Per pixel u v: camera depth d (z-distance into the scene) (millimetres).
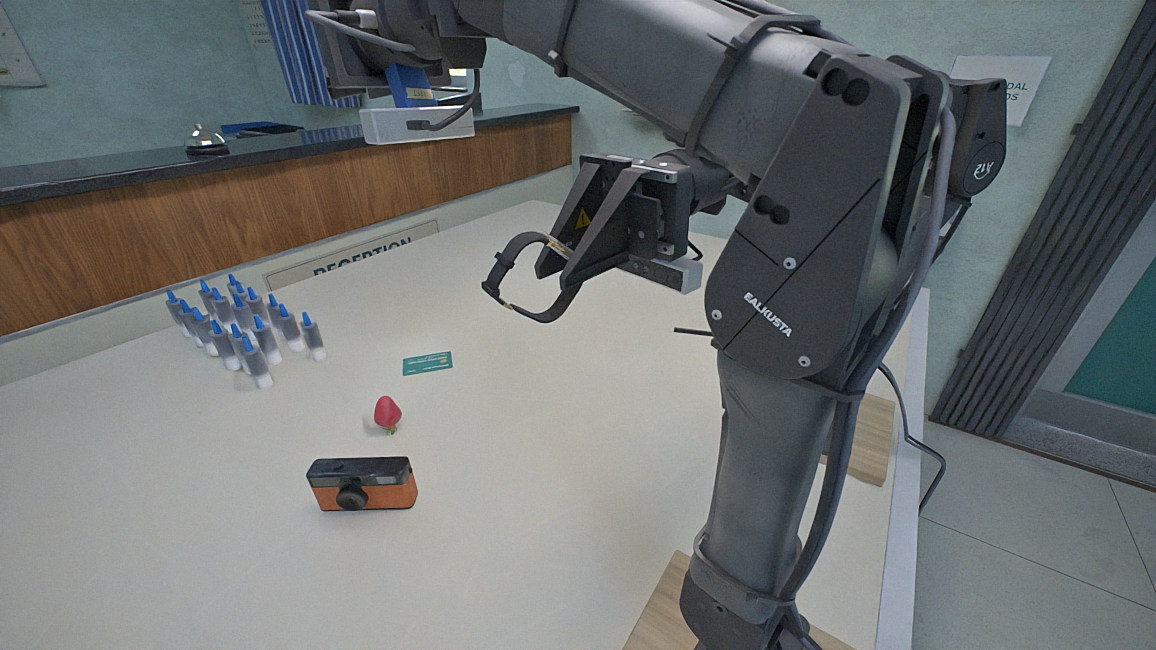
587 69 230
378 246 1528
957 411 1833
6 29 2483
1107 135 1305
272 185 1217
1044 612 1251
